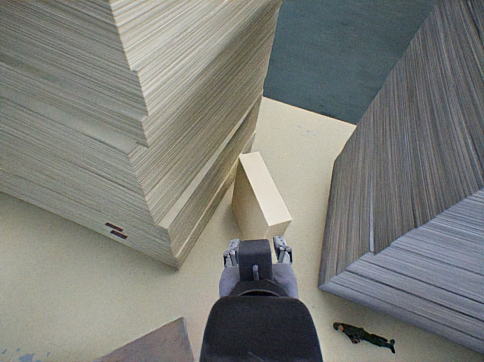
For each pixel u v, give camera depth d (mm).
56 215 525
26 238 495
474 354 477
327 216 586
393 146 371
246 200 458
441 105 295
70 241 499
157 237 379
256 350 111
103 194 333
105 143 223
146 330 431
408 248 299
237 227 553
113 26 150
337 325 451
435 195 253
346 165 568
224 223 555
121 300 451
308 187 641
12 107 245
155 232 373
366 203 395
